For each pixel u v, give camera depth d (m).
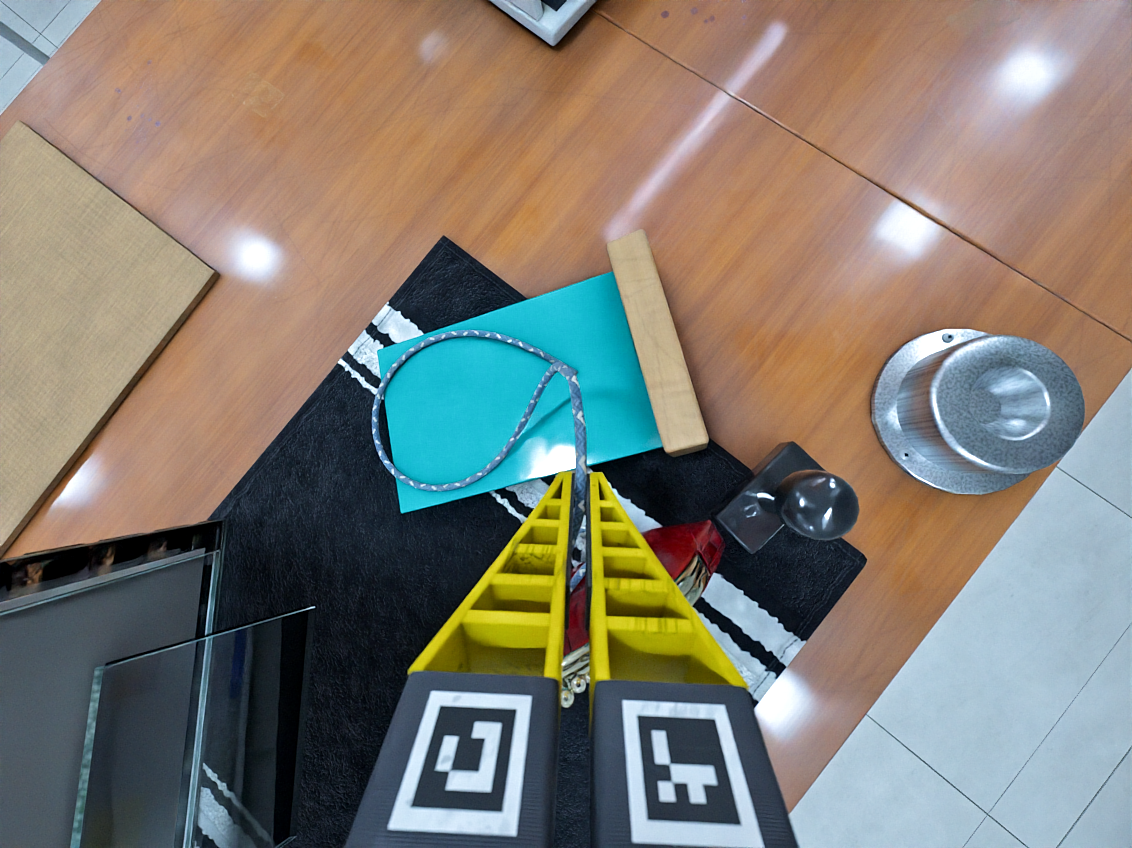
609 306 0.214
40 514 0.259
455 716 0.059
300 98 0.275
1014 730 0.966
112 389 0.259
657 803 0.051
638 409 0.203
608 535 0.101
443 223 0.255
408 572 0.229
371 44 0.274
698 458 0.221
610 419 0.205
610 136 0.251
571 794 0.209
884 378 0.217
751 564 0.213
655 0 0.258
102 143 0.286
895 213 0.230
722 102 0.247
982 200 0.226
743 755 0.056
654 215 0.243
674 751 0.056
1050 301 0.218
